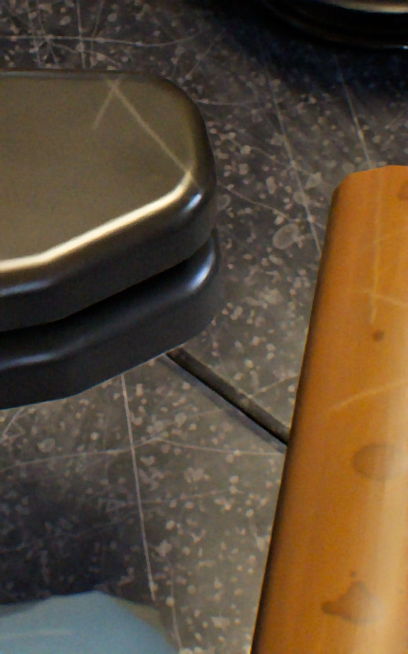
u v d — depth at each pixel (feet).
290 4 1.321
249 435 1.169
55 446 1.180
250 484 1.151
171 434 1.175
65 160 0.806
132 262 0.799
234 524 1.139
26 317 0.804
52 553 1.142
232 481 1.154
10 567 1.140
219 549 1.131
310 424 0.555
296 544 0.540
